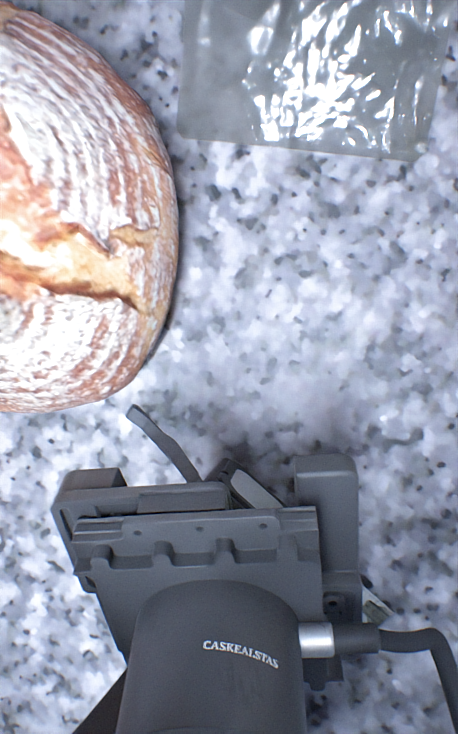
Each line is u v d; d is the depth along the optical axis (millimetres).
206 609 185
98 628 374
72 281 272
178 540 193
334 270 340
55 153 263
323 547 219
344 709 356
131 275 289
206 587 192
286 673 179
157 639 183
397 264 335
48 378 292
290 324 345
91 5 349
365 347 340
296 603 200
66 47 287
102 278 280
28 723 384
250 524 187
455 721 189
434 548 342
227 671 169
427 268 333
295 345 346
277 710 167
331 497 205
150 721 162
